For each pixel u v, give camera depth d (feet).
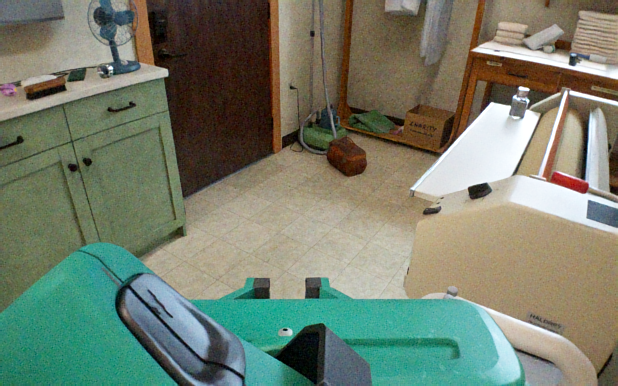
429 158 10.400
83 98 4.758
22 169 4.368
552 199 2.197
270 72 9.229
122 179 5.611
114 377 0.216
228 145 8.761
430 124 10.269
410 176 9.462
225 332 0.291
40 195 4.667
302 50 10.023
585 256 2.029
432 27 9.210
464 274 2.488
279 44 9.207
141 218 6.095
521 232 2.176
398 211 8.084
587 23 7.809
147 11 6.233
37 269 4.879
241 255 6.674
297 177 9.166
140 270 0.280
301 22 9.654
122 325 0.224
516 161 3.440
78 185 5.040
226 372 0.254
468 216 2.312
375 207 8.178
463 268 2.474
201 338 0.274
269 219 7.629
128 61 5.442
